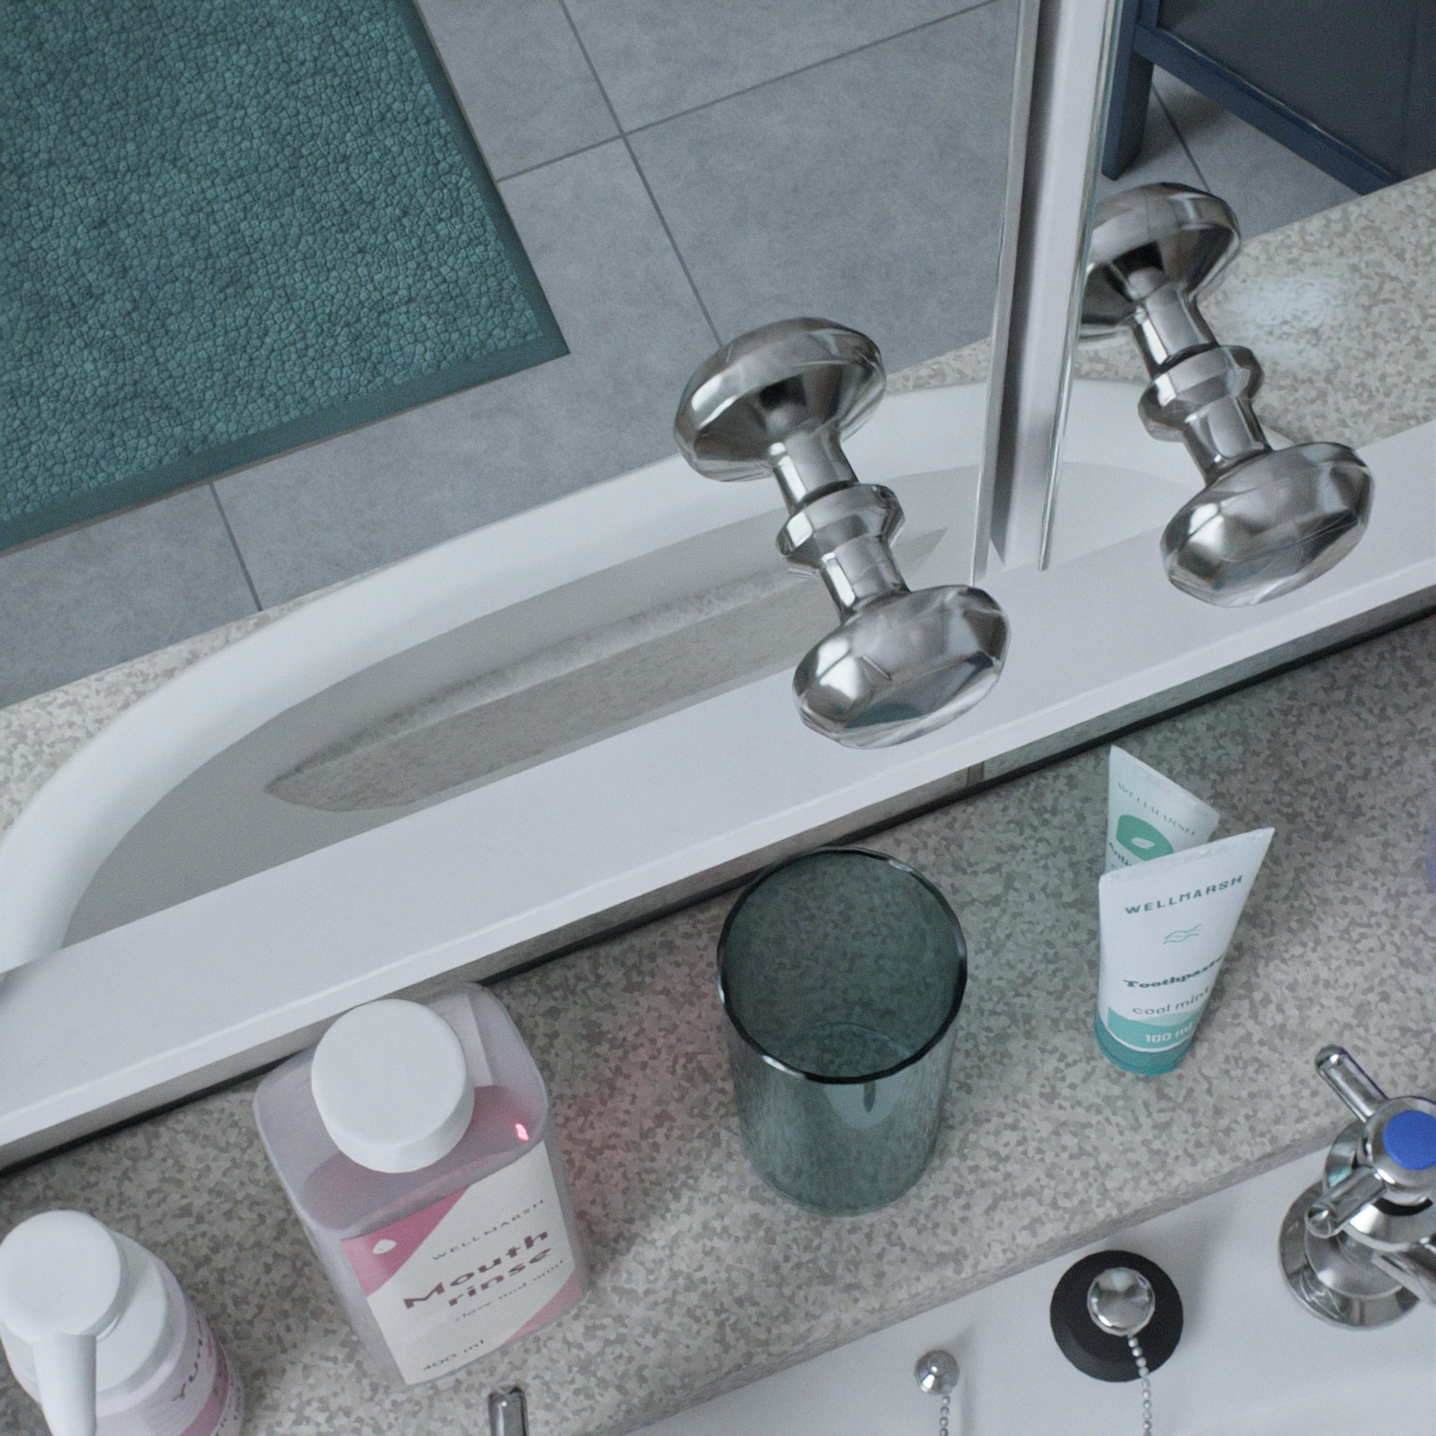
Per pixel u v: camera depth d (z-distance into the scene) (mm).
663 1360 1084
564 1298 1069
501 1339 1071
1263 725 1155
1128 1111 1109
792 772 730
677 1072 1118
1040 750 1143
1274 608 740
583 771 731
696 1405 1102
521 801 729
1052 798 1148
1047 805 1147
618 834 726
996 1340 1112
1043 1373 1108
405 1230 936
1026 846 1142
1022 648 738
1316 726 1155
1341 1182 1010
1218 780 1149
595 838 725
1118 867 1093
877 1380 1109
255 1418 1081
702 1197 1102
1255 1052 1115
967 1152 1106
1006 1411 1104
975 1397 1106
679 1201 1102
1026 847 1142
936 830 1145
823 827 1130
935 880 1139
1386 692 1158
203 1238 1102
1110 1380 1099
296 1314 1092
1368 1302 1103
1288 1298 1115
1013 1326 1114
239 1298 1095
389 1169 916
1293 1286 1110
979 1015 1122
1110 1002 1066
